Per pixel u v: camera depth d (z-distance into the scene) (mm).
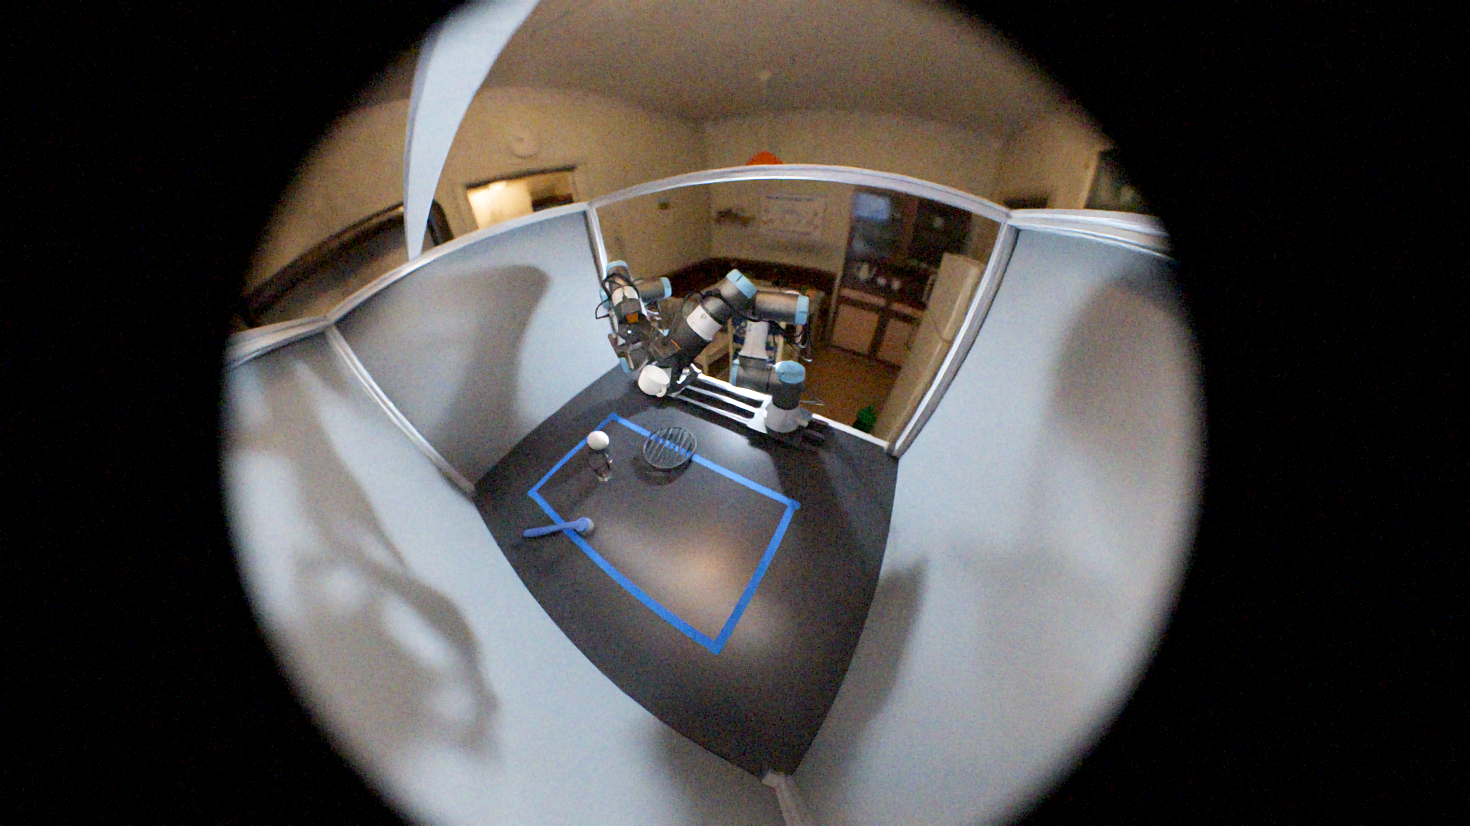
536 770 91
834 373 2501
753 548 589
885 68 467
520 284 658
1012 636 109
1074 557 82
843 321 2425
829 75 701
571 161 1110
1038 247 163
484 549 481
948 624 208
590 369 1081
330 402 169
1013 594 135
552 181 2069
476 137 561
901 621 316
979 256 1313
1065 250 110
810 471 732
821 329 2620
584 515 664
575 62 476
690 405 957
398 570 167
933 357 930
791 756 262
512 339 718
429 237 693
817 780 181
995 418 279
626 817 83
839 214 1966
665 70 740
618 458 803
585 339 994
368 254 444
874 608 436
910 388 1181
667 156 1708
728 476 738
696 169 2074
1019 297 231
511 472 775
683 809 119
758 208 2327
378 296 292
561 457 816
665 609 497
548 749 126
